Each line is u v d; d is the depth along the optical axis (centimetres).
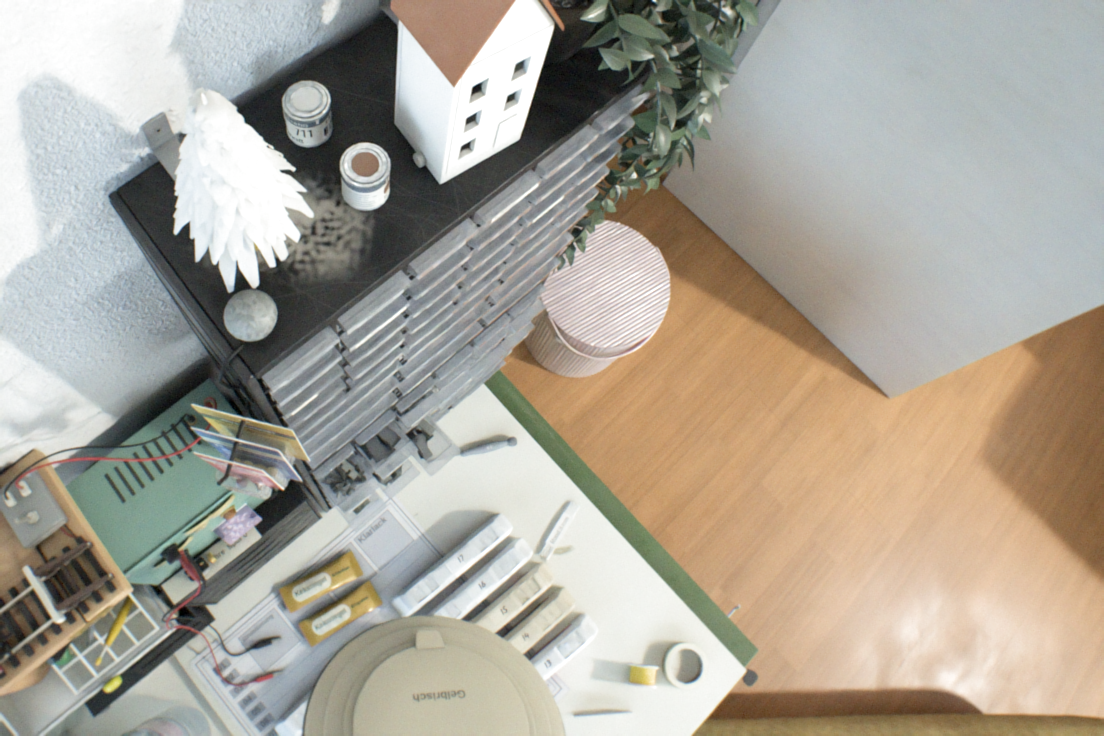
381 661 63.4
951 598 187.9
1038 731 143.6
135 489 78.0
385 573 116.6
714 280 224.4
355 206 51.7
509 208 55.4
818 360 215.7
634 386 208.8
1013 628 185.3
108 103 46.5
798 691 176.2
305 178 52.8
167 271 49.1
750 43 182.7
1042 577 191.6
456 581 116.9
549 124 56.2
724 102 195.0
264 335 46.6
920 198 164.1
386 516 120.5
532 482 124.7
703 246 229.0
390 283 54.8
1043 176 137.5
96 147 48.6
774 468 201.1
